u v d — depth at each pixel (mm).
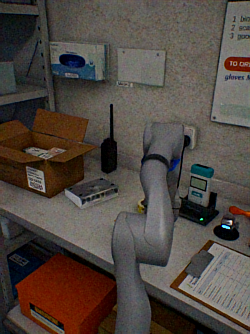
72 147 1228
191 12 1000
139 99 1217
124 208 1061
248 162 1056
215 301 713
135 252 398
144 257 401
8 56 1575
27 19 1415
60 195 1138
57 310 1286
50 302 1322
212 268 806
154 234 394
